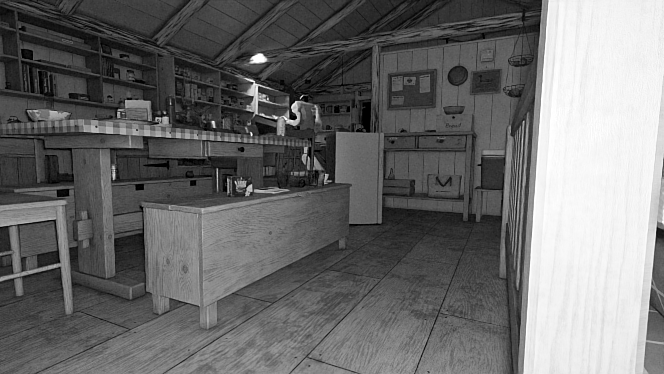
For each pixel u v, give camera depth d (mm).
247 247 1399
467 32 3782
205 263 1200
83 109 3511
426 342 1171
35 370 1004
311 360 1060
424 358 1077
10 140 2697
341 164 3078
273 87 6165
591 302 244
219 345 1138
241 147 1888
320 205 1959
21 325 1265
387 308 1429
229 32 4572
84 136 1545
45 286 1635
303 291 1599
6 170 2685
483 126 3790
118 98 3821
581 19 235
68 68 3163
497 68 3688
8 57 2789
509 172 1747
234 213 1319
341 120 7035
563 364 255
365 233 2836
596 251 241
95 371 999
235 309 1404
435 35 3913
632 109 227
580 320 248
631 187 230
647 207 227
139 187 2314
